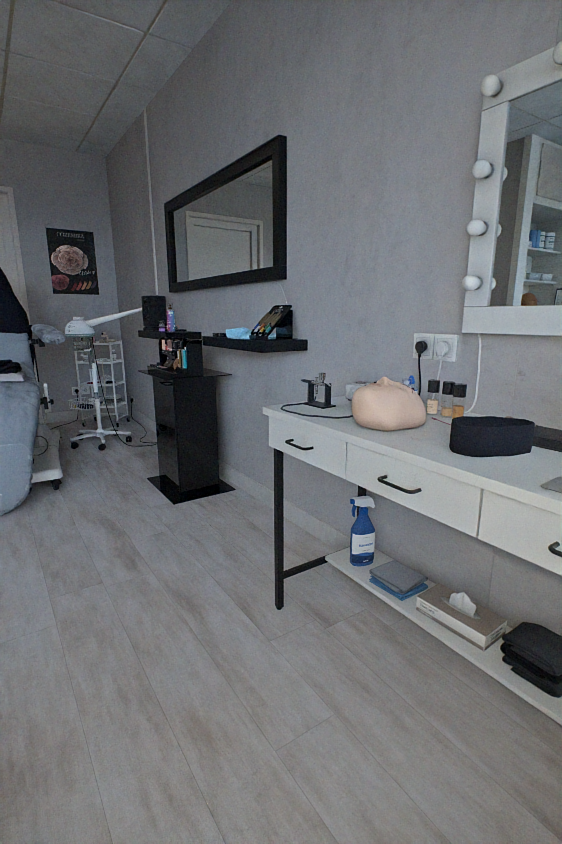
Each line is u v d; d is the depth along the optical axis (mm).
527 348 1221
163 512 2452
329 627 1546
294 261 2043
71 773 1054
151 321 3247
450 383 1277
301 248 1987
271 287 2228
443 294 1417
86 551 2047
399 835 927
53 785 1027
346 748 1114
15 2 2198
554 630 1262
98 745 1122
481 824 947
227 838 922
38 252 4185
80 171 4245
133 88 3030
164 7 2238
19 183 4004
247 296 2435
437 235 1407
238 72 2220
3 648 1450
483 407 1354
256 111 2136
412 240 1488
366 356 1739
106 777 1044
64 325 4424
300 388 2135
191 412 2578
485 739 1137
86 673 1348
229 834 929
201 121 2609
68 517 2392
